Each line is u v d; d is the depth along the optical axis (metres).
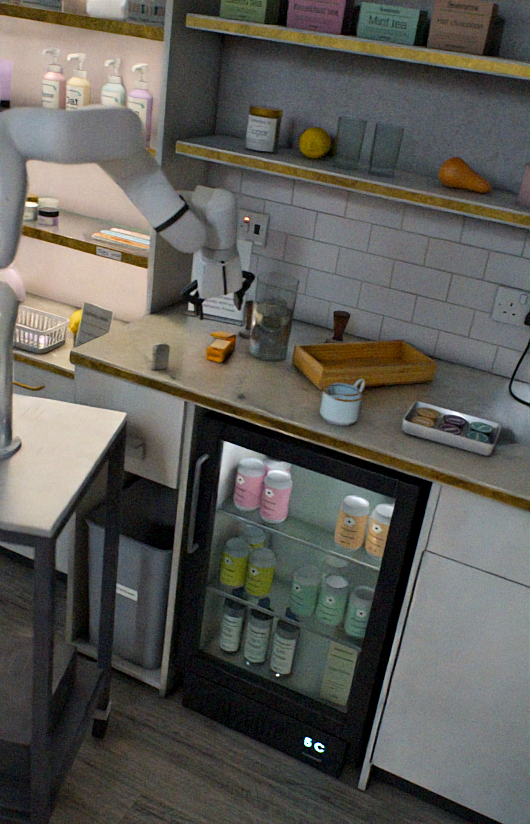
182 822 1.887
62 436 1.595
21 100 2.447
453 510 1.669
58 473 1.473
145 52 2.231
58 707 1.814
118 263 2.497
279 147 2.145
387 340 2.094
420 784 1.945
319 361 2.021
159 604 2.136
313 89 2.088
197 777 2.001
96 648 2.294
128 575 2.137
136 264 2.178
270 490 1.937
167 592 2.129
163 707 2.184
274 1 1.931
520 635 1.701
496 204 1.795
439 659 1.804
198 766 2.030
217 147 2.016
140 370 1.867
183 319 2.199
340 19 1.856
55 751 1.748
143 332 2.078
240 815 1.922
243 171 2.227
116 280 2.521
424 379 2.000
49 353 2.266
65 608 2.481
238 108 2.188
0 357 1.426
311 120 2.117
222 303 2.219
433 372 2.001
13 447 1.514
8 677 1.780
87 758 2.010
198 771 2.017
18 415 1.648
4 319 1.393
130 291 2.513
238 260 1.785
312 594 2.003
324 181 1.914
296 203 2.195
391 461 1.667
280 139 2.169
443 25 1.765
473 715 1.816
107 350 1.946
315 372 1.902
